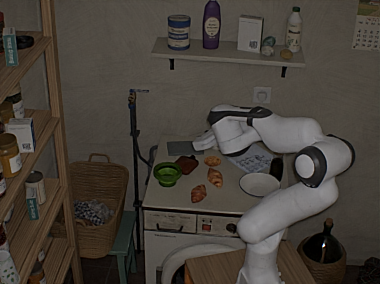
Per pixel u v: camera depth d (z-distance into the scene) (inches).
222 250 90.12
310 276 80.61
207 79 103.10
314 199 63.25
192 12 96.49
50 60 73.03
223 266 82.14
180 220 89.02
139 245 124.35
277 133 65.72
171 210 87.72
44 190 79.65
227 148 73.39
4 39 60.94
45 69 104.92
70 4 97.54
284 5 94.24
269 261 73.81
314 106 103.98
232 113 70.81
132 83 104.92
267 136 66.95
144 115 108.38
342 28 95.35
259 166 96.67
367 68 98.84
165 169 93.64
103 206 110.49
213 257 83.75
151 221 89.69
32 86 100.07
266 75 101.57
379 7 92.45
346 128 105.81
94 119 109.88
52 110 77.13
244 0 94.47
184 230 90.07
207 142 78.76
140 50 101.20
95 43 101.21
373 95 101.56
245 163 97.56
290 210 66.03
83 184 113.34
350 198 114.45
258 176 93.12
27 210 79.01
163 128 109.54
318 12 94.28
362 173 110.91
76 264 92.88
